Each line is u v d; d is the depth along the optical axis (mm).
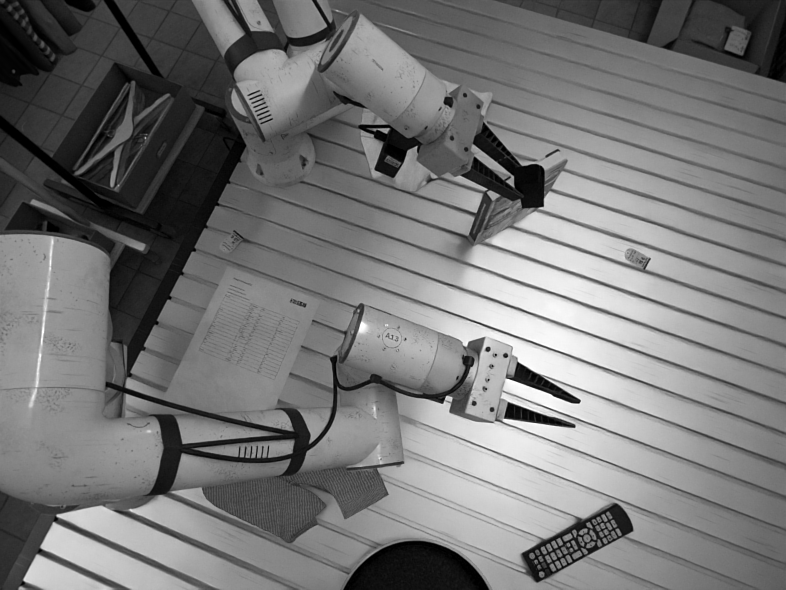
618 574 919
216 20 661
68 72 2293
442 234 1093
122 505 911
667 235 1084
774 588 898
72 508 754
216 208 1119
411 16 1254
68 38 1316
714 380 1011
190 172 2143
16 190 2132
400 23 1249
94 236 1786
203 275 1076
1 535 1763
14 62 1236
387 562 915
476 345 676
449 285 1072
